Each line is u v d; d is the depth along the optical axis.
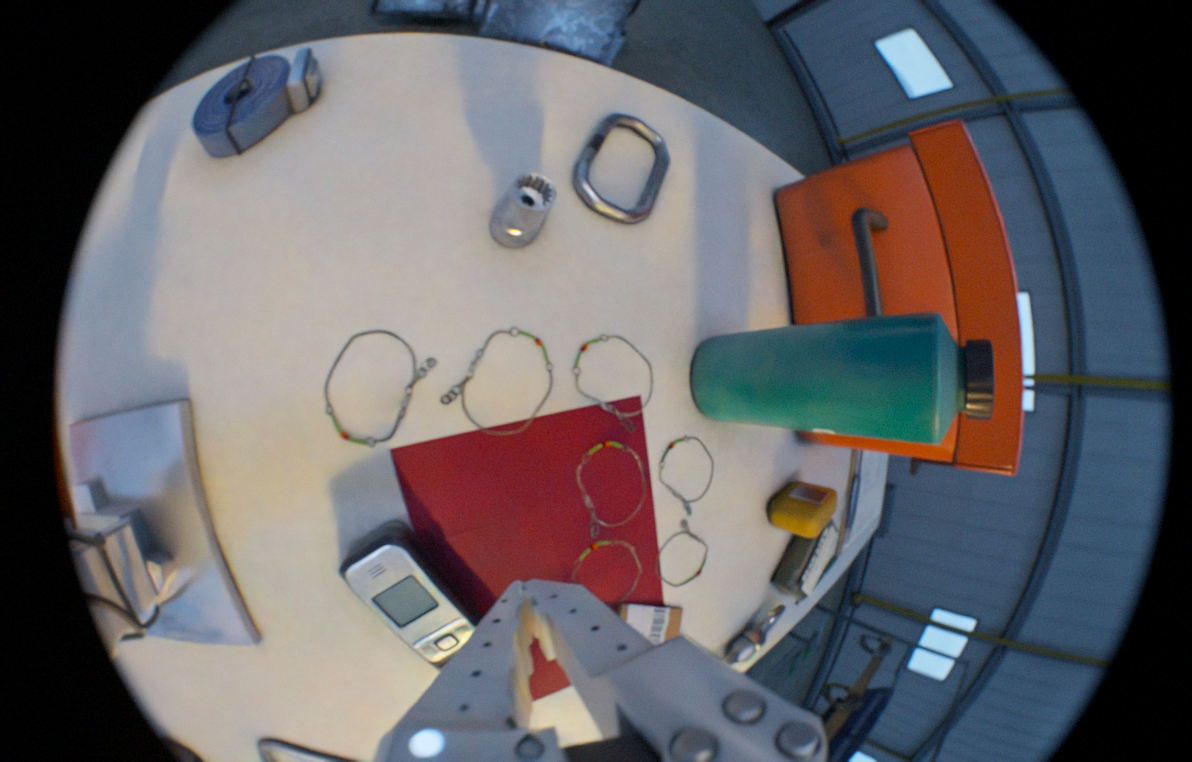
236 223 0.084
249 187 0.083
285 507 0.118
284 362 0.117
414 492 0.160
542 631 0.073
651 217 0.230
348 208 0.125
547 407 0.199
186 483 0.071
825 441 0.316
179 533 0.064
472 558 0.177
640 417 0.234
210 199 0.066
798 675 2.977
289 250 0.110
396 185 0.138
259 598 0.101
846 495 0.472
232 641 0.074
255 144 0.075
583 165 0.187
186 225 0.059
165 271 0.055
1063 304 0.869
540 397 0.196
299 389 0.123
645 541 0.244
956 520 2.096
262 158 0.082
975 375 0.091
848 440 0.288
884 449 0.255
